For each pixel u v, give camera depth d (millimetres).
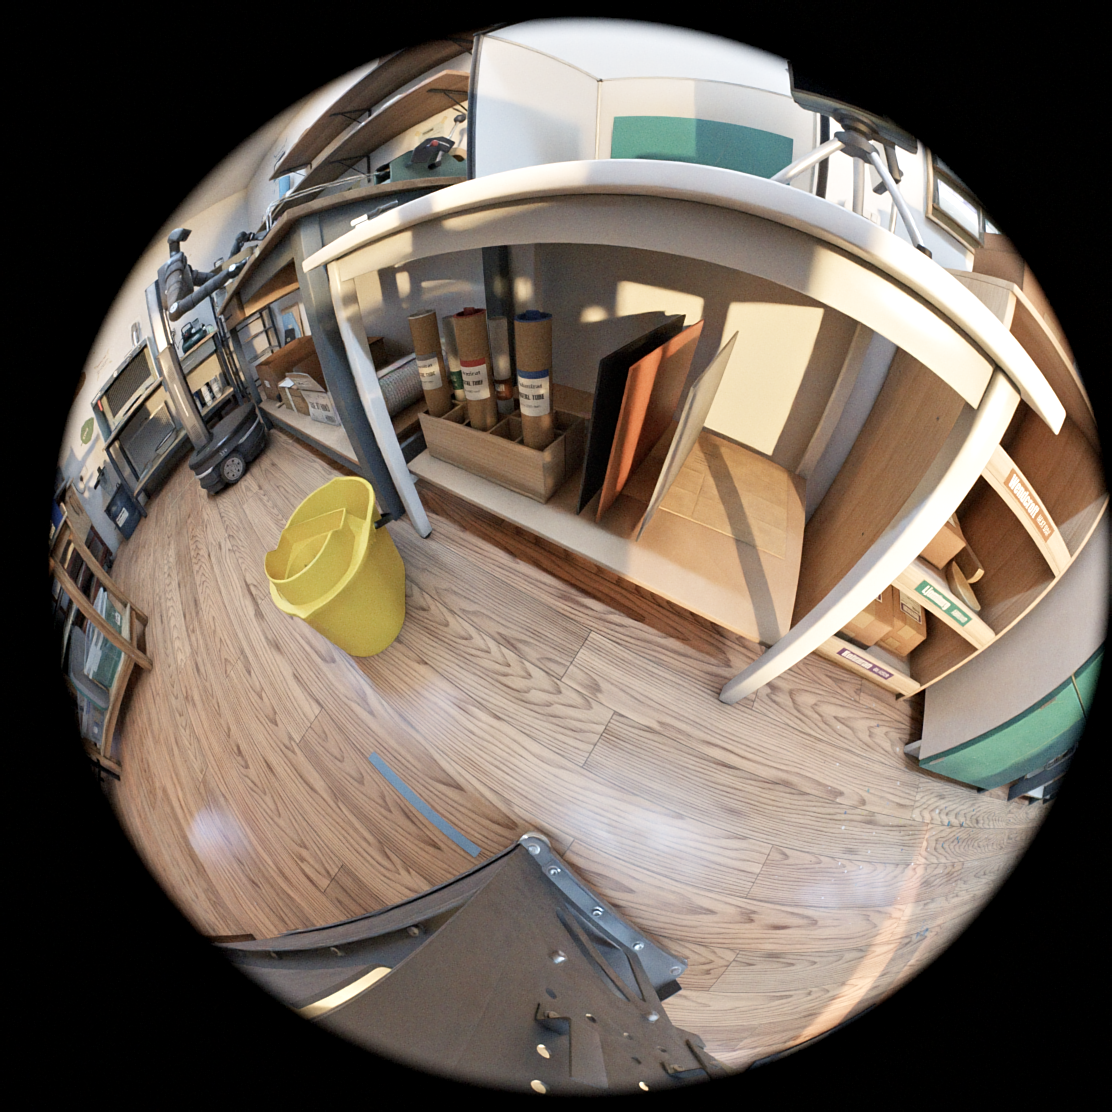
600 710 645
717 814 508
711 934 333
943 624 510
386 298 1078
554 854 367
